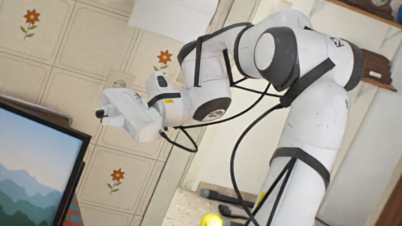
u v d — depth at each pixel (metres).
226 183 4.414
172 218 3.948
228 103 1.771
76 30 2.158
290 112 1.396
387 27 4.273
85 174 2.349
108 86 2.242
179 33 2.118
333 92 1.354
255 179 4.455
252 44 1.542
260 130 4.330
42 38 2.142
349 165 4.514
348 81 1.442
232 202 4.396
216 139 4.280
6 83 2.168
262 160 4.414
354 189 4.596
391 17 4.097
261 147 4.377
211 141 4.263
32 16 2.110
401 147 4.561
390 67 4.279
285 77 1.380
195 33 2.129
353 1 4.012
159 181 2.412
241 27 1.629
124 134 2.328
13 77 2.166
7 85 2.171
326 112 1.349
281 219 1.364
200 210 4.169
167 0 2.069
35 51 2.152
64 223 1.913
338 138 1.373
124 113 1.745
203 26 2.127
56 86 2.210
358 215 4.686
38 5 2.102
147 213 2.448
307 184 1.379
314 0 4.091
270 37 1.390
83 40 2.176
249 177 4.438
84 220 2.413
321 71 1.385
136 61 2.243
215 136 4.271
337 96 1.353
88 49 2.190
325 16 4.146
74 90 2.229
